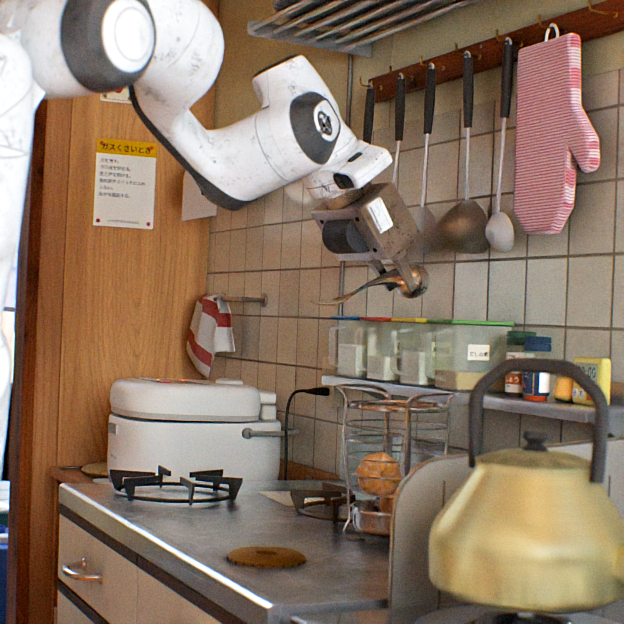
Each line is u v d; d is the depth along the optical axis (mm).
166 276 2961
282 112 1435
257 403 2362
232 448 2317
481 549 1076
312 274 2458
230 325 2773
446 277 1996
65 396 2852
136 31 1092
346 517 1830
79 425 2868
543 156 1685
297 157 1436
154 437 2266
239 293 2807
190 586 1443
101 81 1094
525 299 1794
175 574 1492
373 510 1695
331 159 1531
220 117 2969
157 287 2951
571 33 1649
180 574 1476
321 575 1402
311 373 2443
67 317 2853
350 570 1437
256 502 1942
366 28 2119
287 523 1753
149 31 1111
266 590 1311
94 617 1821
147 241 2939
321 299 2415
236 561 1445
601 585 1071
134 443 2277
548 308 1742
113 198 2897
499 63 1853
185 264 2982
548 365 1141
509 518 1080
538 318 1763
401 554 1274
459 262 1962
